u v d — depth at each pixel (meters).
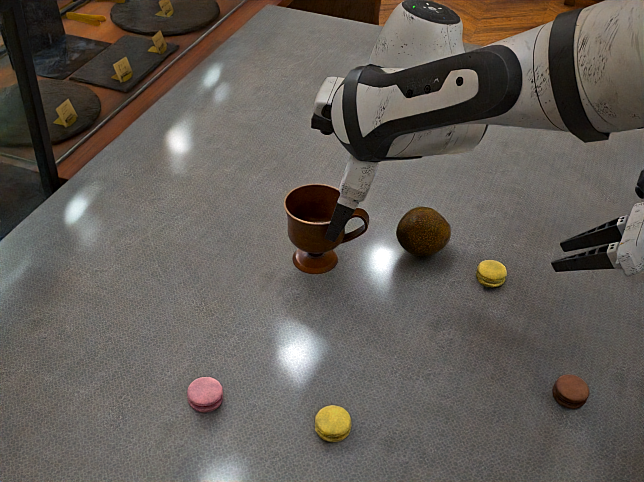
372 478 0.877
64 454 0.886
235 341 1.031
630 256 0.940
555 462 0.902
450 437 0.924
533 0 4.164
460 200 1.291
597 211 1.282
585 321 1.083
